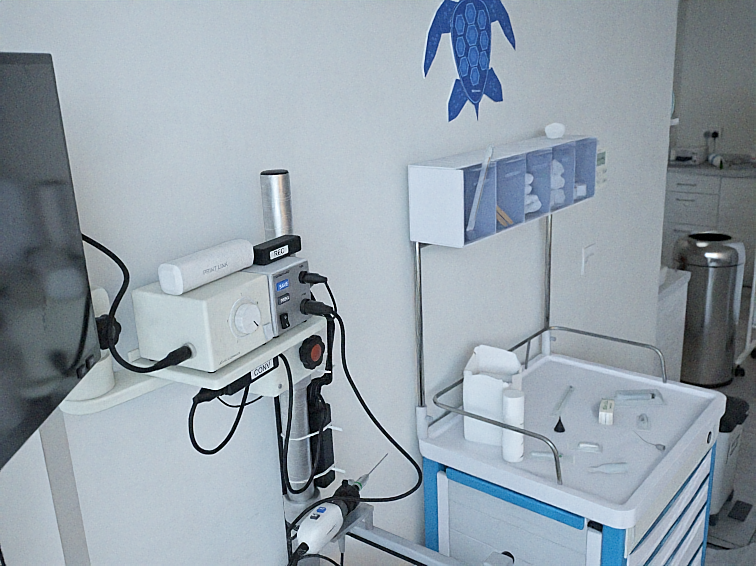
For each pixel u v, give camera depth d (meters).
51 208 0.720
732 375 4.091
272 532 1.378
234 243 0.982
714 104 5.887
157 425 1.140
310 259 1.343
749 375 4.163
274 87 1.216
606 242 2.379
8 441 0.618
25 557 0.974
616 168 2.349
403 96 1.476
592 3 2.045
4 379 0.615
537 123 1.911
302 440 1.222
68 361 0.743
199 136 1.118
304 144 1.288
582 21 2.016
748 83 5.693
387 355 1.568
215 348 0.896
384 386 1.577
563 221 2.116
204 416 1.209
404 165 1.513
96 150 0.995
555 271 2.126
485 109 1.713
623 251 2.502
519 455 1.552
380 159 1.451
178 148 1.093
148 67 1.035
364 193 1.430
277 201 1.103
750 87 5.691
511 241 1.902
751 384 4.052
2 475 0.933
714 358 3.977
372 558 1.641
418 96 1.513
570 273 2.206
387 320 1.549
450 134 1.621
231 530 1.296
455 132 1.634
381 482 1.623
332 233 1.378
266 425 1.322
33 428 0.663
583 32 2.031
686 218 5.780
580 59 2.042
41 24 0.914
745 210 5.488
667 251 5.943
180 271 0.885
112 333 0.821
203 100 1.113
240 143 1.180
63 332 0.735
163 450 1.156
